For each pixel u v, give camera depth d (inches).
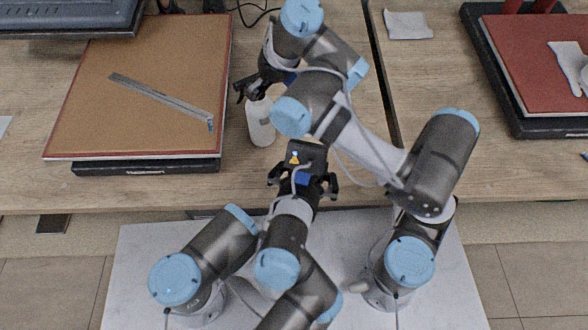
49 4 35.22
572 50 37.54
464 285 31.55
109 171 33.46
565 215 59.06
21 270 60.69
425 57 44.06
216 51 37.31
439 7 49.41
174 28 39.23
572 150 36.80
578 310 57.79
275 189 34.20
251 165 35.62
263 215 38.26
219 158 34.48
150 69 35.85
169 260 24.55
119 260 32.56
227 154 36.30
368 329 29.62
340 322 29.89
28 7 34.95
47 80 41.64
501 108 38.85
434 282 31.67
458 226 57.92
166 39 38.26
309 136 37.49
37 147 36.62
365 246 33.38
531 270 61.17
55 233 56.18
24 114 38.92
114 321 29.83
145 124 32.15
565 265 61.66
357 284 29.52
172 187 34.25
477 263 61.77
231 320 29.93
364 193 34.03
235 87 29.00
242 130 37.92
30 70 42.49
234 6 49.27
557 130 35.58
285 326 18.96
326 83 19.60
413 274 24.14
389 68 43.00
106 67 35.96
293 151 21.93
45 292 58.81
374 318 30.07
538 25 40.18
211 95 34.04
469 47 45.08
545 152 36.65
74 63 43.16
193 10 48.74
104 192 33.93
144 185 34.35
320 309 20.03
